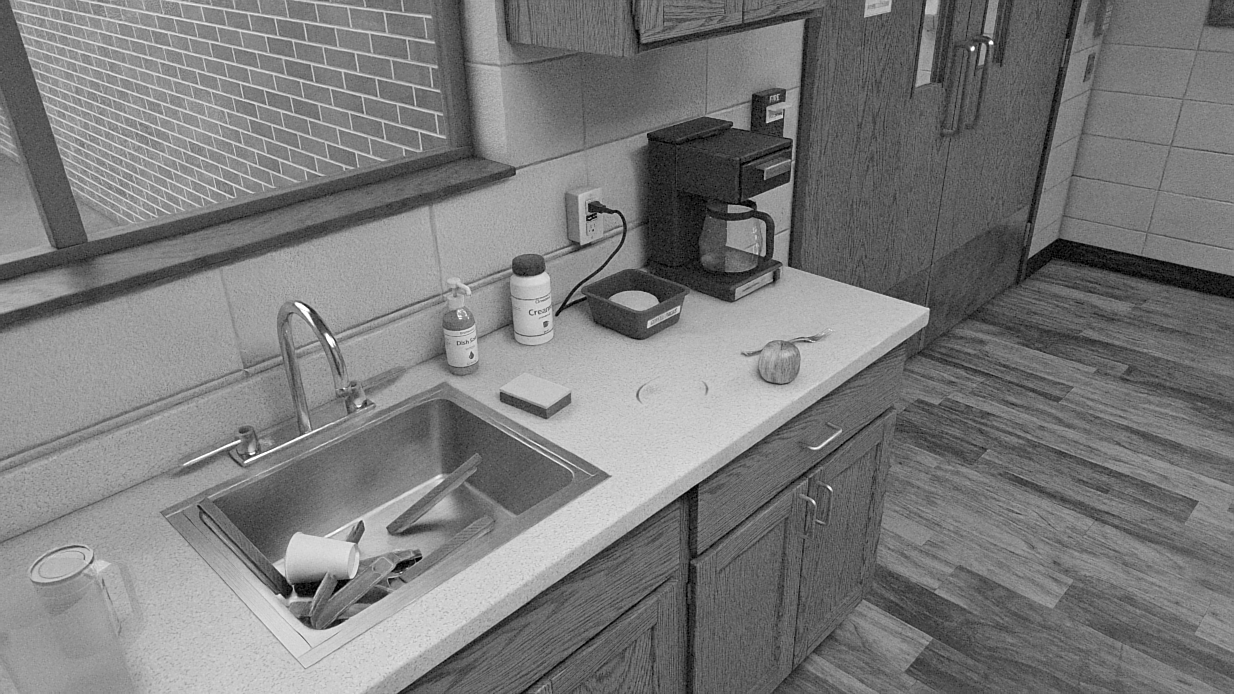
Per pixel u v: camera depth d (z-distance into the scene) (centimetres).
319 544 135.5
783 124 235.3
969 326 382.2
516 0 161.3
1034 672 216.8
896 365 192.7
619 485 136.6
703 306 193.3
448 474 166.8
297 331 154.5
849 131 268.1
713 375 166.2
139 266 133.0
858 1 249.7
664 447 145.4
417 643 109.2
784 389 160.9
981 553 254.8
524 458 148.7
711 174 184.8
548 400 154.4
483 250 178.9
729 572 168.1
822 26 240.8
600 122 191.4
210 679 105.3
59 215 132.7
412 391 164.1
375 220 158.8
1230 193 386.1
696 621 162.9
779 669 198.1
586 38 152.3
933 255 341.5
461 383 166.2
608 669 147.5
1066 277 424.9
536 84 175.6
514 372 169.4
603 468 140.7
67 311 127.3
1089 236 432.6
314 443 149.2
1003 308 396.9
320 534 151.4
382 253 162.0
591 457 143.5
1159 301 398.6
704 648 168.4
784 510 175.0
